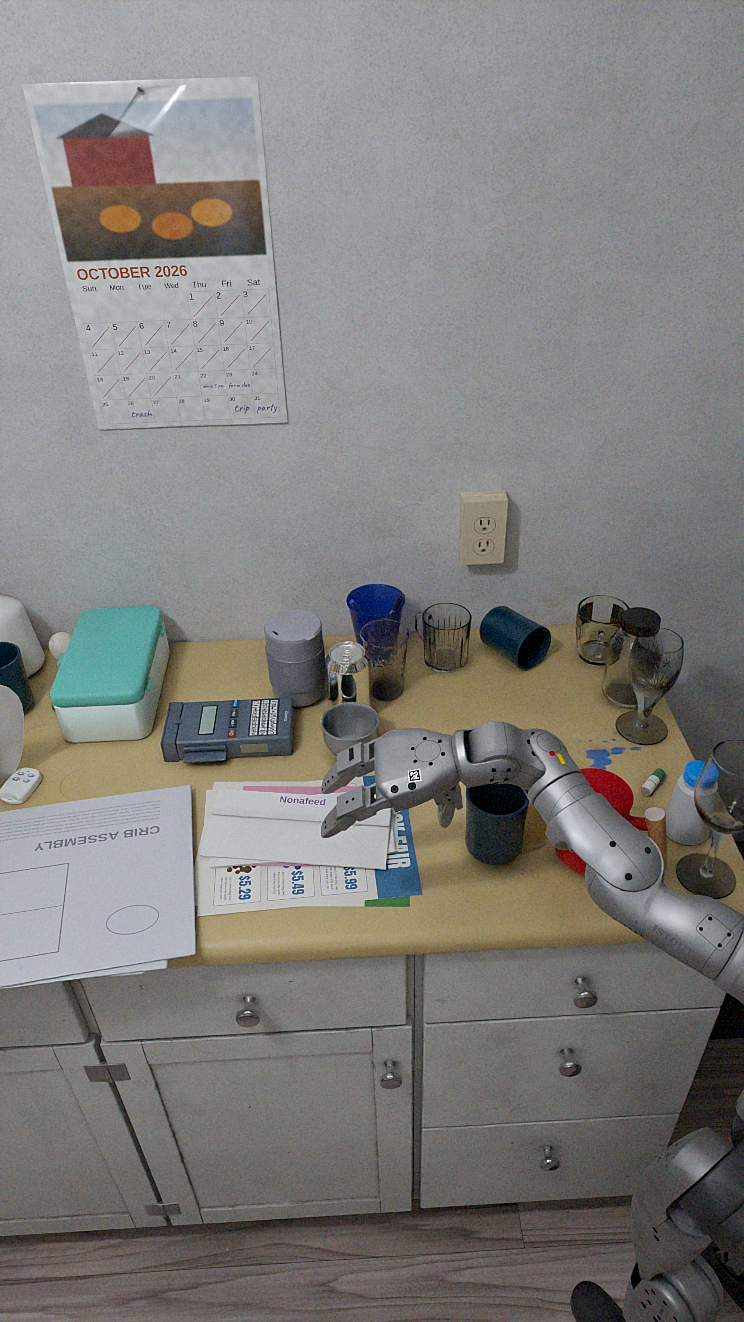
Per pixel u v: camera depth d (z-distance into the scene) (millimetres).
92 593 1475
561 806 855
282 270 1183
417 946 1048
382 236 1163
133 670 1317
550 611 1541
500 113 1085
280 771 1272
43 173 1099
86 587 1468
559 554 1472
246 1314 1512
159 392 1271
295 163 1107
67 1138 1333
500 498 1372
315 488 1378
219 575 1466
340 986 1115
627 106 1087
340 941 1044
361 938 1045
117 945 1025
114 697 1278
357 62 1046
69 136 1076
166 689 1430
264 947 1042
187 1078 1244
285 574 1470
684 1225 1081
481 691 1406
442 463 1363
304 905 1081
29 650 1437
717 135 1110
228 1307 1521
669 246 1187
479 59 1050
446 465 1365
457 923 1056
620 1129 1389
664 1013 1190
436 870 1121
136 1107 1276
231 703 1337
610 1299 1499
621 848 819
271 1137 1362
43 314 1202
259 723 1299
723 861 1121
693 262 1201
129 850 1140
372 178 1121
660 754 1281
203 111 1067
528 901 1079
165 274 1176
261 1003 1130
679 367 1288
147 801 1210
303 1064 1235
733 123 1103
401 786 878
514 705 1377
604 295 1222
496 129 1095
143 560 1442
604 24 1035
